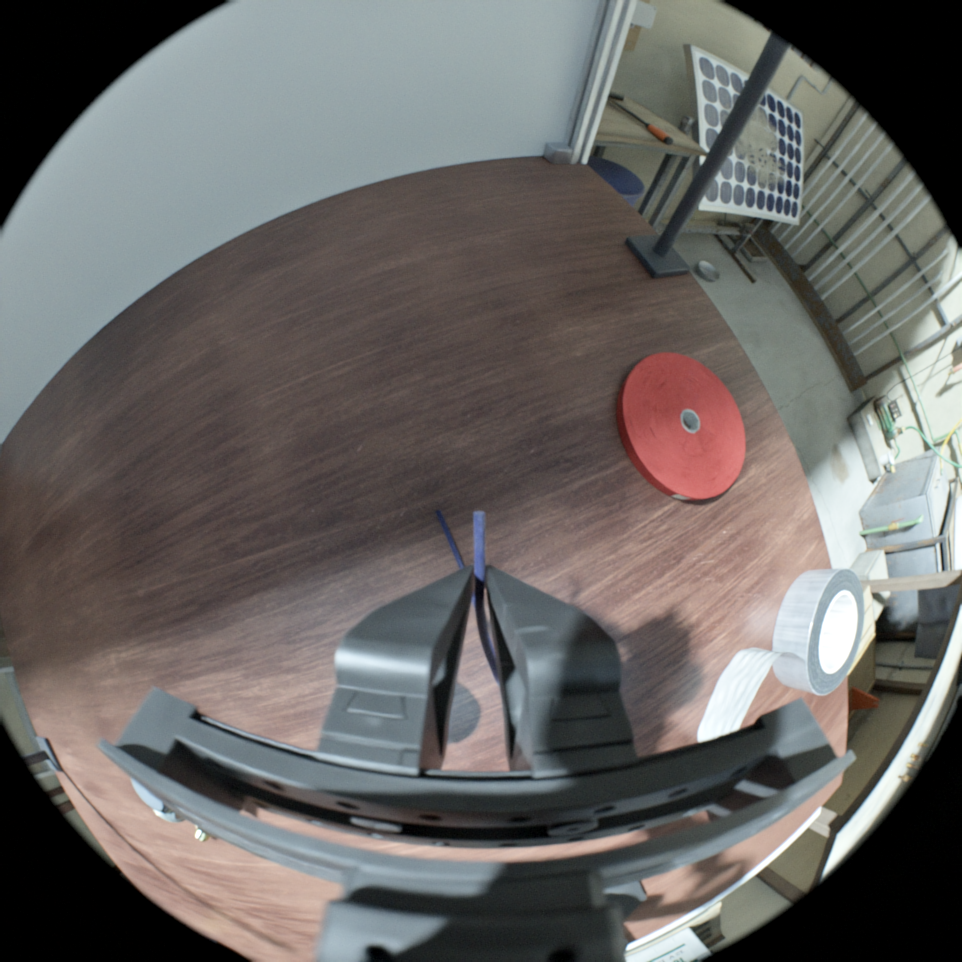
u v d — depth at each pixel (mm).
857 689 725
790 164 713
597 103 275
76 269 186
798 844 379
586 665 63
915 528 788
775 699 232
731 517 272
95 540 230
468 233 327
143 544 236
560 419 282
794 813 185
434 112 272
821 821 230
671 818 50
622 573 257
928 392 839
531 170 367
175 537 241
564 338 301
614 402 289
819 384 1342
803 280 1390
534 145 359
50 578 209
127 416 262
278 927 123
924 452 964
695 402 278
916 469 918
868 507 1121
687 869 177
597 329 306
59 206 101
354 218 328
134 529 238
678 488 259
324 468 263
